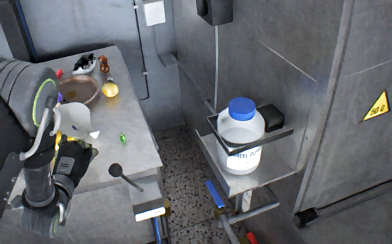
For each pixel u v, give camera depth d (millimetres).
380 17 460
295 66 598
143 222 802
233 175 697
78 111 882
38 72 317
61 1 1352
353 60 490
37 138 308
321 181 657
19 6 1252
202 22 1107
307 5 525
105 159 747
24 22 1284
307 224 699
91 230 772
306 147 607
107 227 779
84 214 733
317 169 626
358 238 647
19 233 722
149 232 834
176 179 1461
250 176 683
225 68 986
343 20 448
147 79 1630
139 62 1573
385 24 470
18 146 287
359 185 722
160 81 1653
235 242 589
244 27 795
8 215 682
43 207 436
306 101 578
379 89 549
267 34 688
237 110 645
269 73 707
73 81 1116
